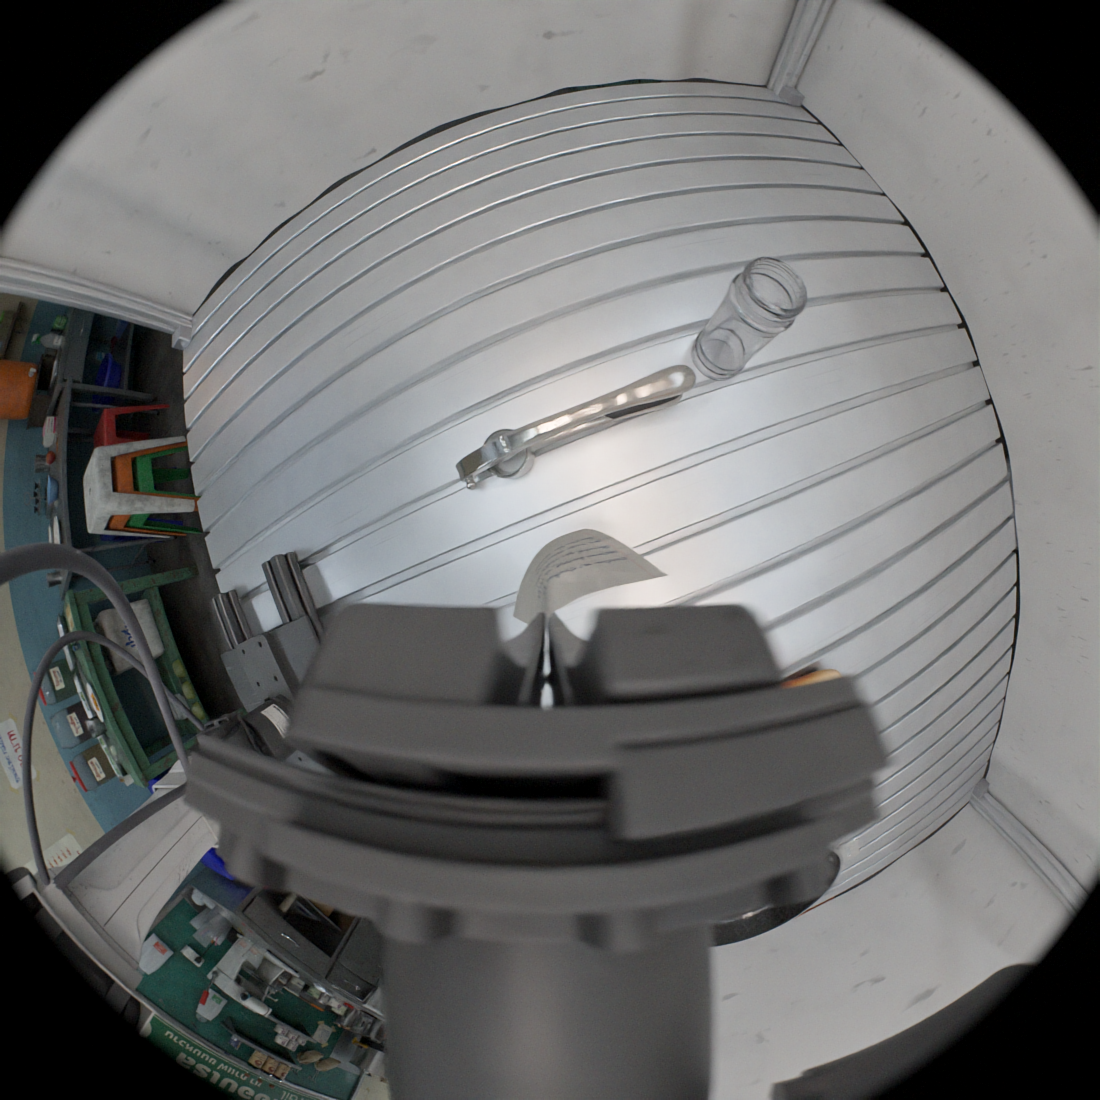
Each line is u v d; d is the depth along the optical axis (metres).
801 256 0.251
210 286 0.308
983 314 0.176
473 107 0.236
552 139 0.250
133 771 0.602
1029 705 0.197
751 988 0.239
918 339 0.236
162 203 0.117
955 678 0.274
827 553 0.282
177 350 1.221
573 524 0.304
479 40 0.121
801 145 0.208
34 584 0.513
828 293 0.247
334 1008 0.630
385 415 0.309
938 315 0.223
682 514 0.293
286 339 0.310
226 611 0.330
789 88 0.158
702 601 0.300
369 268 0.294
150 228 0.136
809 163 0.214
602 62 0.180
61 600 0.684
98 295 0.129
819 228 0.234
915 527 0.266
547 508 0.304
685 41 0.126
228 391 0.326
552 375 0.299
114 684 0.930
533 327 0.298
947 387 0.237
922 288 0.225
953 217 0.126
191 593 1.365
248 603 0.355
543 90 0.226
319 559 0.347
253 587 0.350
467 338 0.293
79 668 0.575
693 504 0.291
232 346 0.323
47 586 0.607
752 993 0.227
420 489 0.313
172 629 1.436
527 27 0.111
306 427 0.319
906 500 0.267
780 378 0.269
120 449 0.700
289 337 0.309
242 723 0.243
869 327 0.246
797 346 0.262
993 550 0.248
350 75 0.117
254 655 0.308
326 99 0.134
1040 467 0.171
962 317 0.267
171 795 0.112
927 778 0.291
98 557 1.016
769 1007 0.183
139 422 1.318
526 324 0.290
